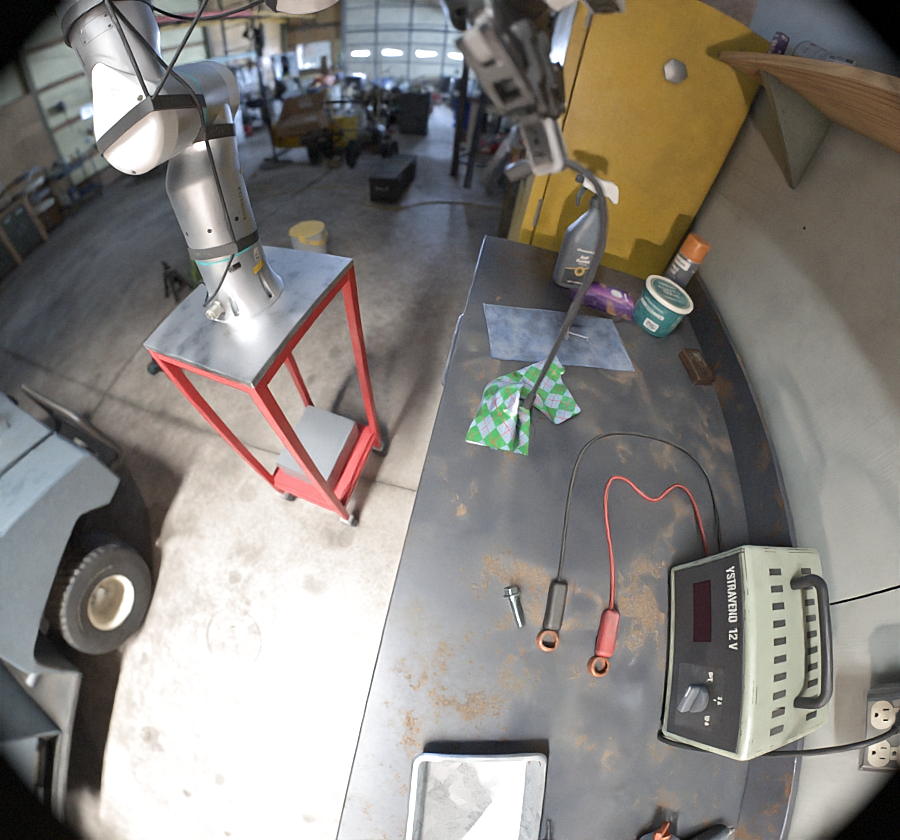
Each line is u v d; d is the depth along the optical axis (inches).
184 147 10.47
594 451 19.65
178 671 31.47
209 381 59.98
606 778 9.51
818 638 7.91
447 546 15.81
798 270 15.65
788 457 15.84
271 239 91.15
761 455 17.77
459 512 16.83
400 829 7.83
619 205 30.92
